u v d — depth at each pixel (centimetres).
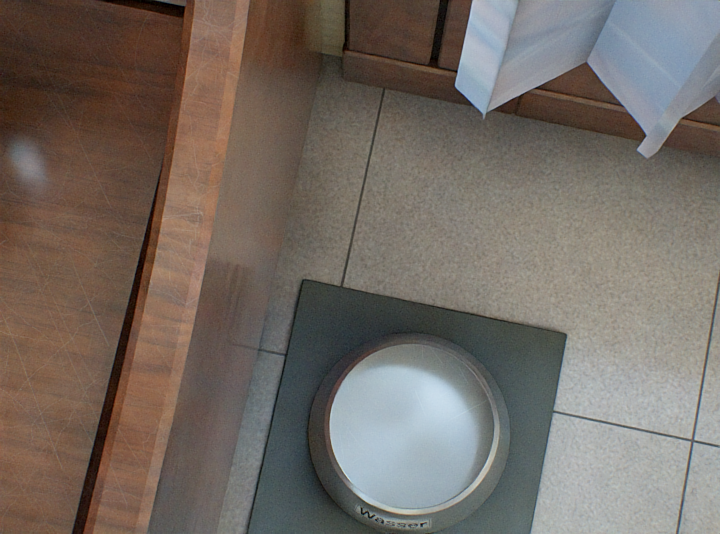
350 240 148.1
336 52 150.6
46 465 98.3
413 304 146.5
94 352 99.8
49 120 102.7
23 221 101.4
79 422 98.9
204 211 94.9
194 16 91.2
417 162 149.8
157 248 95.3
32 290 100.5
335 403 144.2
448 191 149.2
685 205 149.4
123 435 94.7
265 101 109.7
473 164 149.8
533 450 144.1
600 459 144.5
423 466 143.2
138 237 101.3
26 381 99.3
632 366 146.3
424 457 143.3
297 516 142.5
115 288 100.6
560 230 148.7
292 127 133.9
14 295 100.4
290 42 118.1
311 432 142.7
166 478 98.4
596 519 143.4
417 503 142.5
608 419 145.2
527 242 148.4
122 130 102.7
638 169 150.0
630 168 150.0
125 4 104.6
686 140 147.3
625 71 82.5
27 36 103.8
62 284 100.6
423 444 143.6
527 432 144.4
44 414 98.9
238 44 92.1
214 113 93.4
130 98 103.1
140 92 103.2
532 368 145.5
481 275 147.7
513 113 150.9
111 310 100.3
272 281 145.8
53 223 101.4
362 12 134.2
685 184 149.8
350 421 143.9
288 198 144.5
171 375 95.2
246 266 119.9
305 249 147.9
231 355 122.6
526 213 149.0
